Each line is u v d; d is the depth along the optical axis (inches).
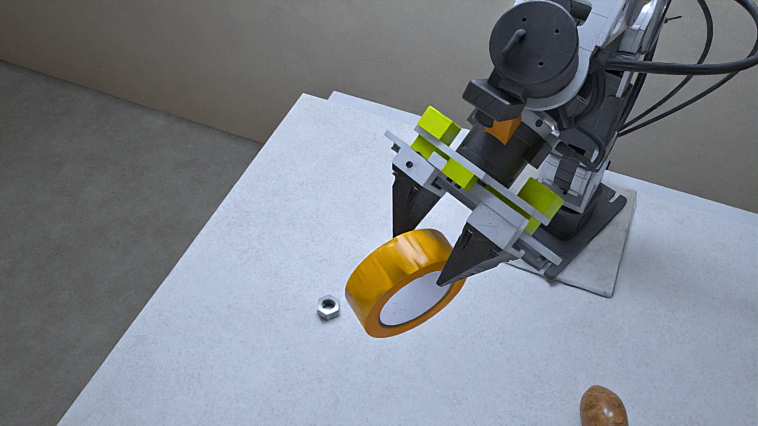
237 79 87.74
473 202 22.51
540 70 18.60
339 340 37.56
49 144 95.25
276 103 88.16
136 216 87.28
